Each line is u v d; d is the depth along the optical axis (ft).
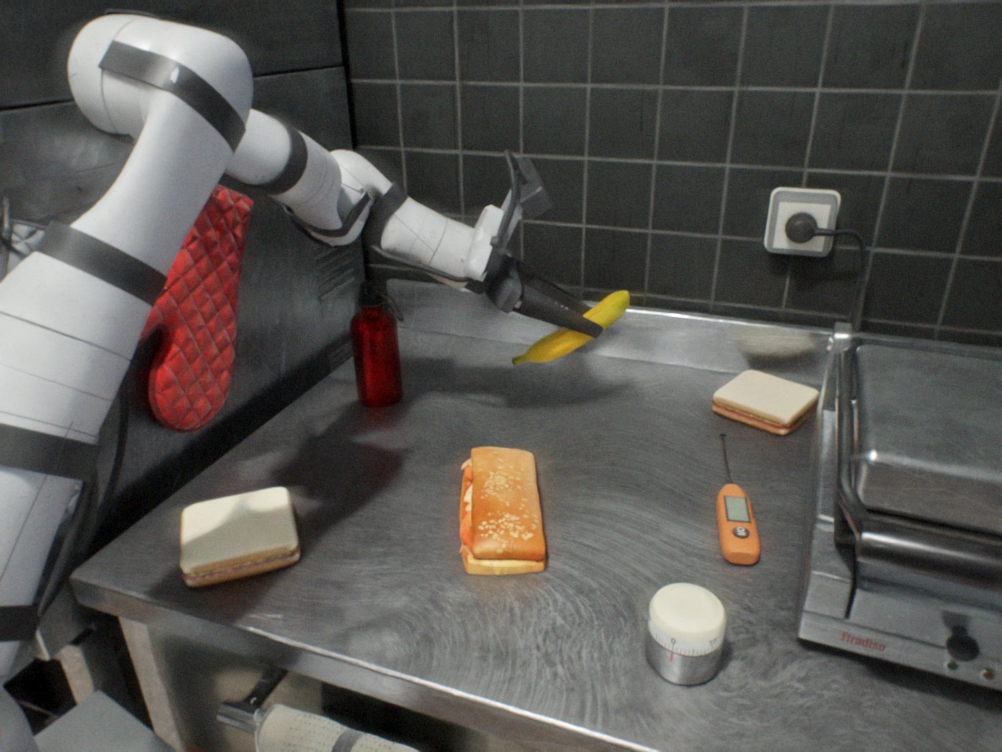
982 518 1.869
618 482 2.871
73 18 2.309
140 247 1.642
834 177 3.245
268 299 3.410
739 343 3.624
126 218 1.609
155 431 2.872
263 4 3.102
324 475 2.942
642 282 3.750
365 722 2.370
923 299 3.324
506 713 1.955
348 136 3.838
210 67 1.680
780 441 3.125
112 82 1.663
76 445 1.604
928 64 2.958
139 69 1.631
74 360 1.565
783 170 3.305
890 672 2.038
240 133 1.836
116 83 1.661
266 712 2.238
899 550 1.645
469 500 2.697
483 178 3.817
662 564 2.445
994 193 3.061
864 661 2.073
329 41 3.570
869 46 3.002
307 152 2.313
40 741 2.437
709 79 3.257
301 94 3.425
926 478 1.882
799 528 2.604
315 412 3.406
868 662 2.070
